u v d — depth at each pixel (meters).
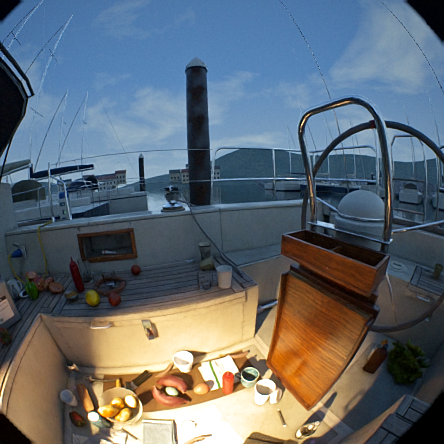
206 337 0.853
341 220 0.452
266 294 1.278
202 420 0.436
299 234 0.541
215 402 0.540
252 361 0.788
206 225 1.314
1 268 0.622
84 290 0.801
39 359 0.348
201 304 0.785
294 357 0.518
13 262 0.768
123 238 1.303
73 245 0.991
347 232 0.399
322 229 1.634
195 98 2.263
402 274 0.646
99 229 1.058
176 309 0.746
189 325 0.803
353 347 0.280
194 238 1.289
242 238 1.404
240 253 1.350
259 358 0.803
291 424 0.348
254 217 1.419
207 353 0.875
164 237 1.216
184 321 0.790
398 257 0.849
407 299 0.539
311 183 0.497
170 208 1.262
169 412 0.468
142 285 0.919
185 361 0.794
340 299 0.380
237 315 0.896
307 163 0.482
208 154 2.497
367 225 0.374
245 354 0.830
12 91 0.364
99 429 0.254
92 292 0.689
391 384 0.267
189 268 1.135
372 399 0.266
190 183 2.551
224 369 0.746
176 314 0.749
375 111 0.224
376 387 0.320
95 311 0.646
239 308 0.891
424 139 0.244
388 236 0.285
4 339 0.214
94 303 0.656
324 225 0.485
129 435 0.285
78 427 0.202
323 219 1.629
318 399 0.329
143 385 0.608
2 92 0.293
